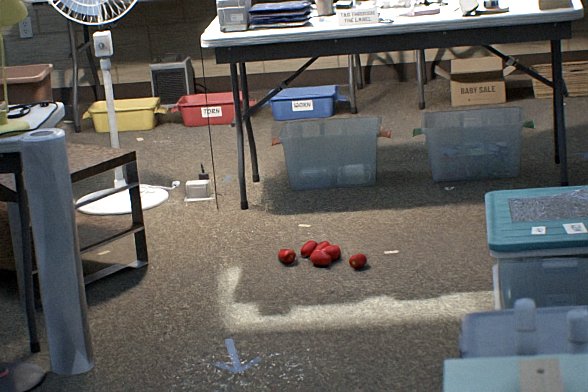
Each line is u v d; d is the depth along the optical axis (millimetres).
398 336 5314
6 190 5532
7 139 5228
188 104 8406
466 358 3370
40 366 5374
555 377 2842
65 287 5199
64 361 5265
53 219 5138
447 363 3070
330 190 7050
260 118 8485
